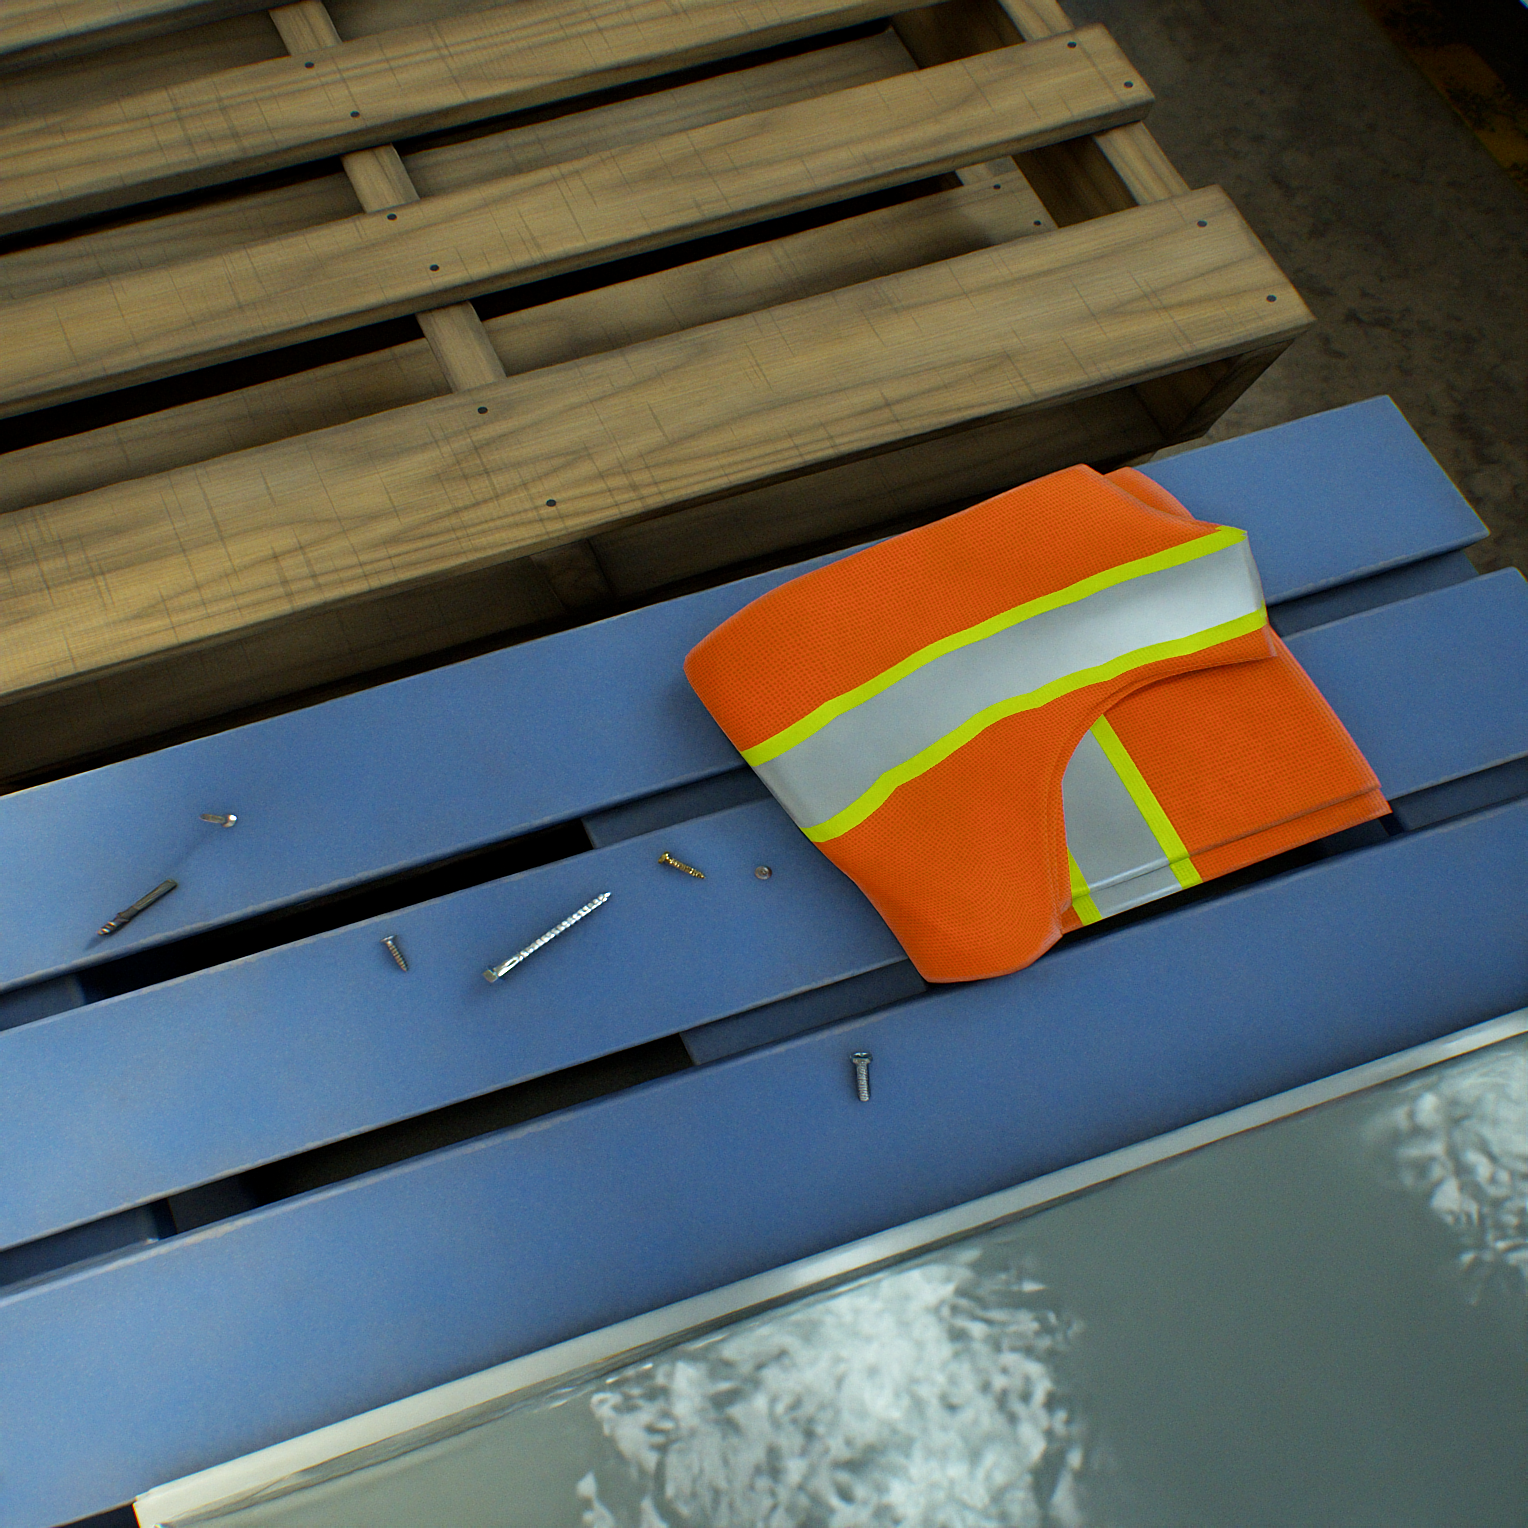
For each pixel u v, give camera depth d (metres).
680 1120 0.447
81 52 0.614
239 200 0.722
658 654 0.502
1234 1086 0.450
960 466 0.667
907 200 0.857
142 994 0.461
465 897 0.472
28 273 0.706
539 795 0.484
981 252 0.562
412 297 0.556
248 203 0.721
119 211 0.732
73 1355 0.424
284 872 0.475
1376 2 1.322
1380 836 0.600
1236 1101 0.448
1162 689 0.486
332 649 0.636
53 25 0.603
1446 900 0.470
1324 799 0.473
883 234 0.732
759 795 0.506
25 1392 0.421
